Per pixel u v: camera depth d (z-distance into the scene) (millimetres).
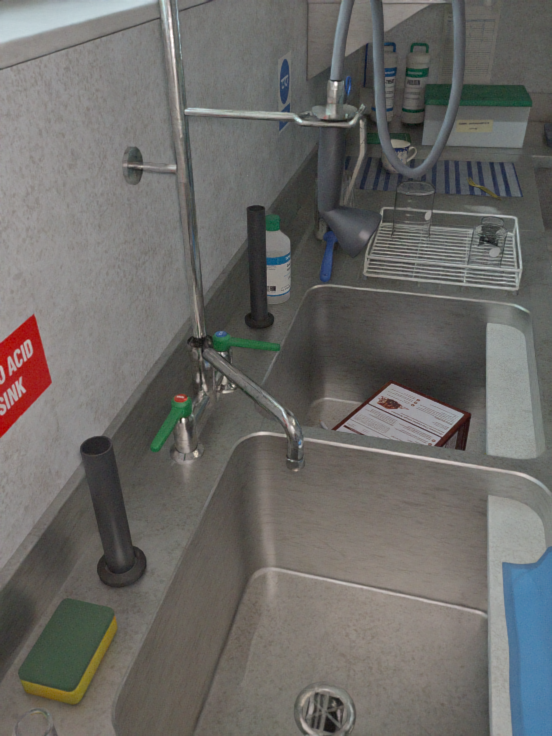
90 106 748
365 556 1113
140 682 743
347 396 1581
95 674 706
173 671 843
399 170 856
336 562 1138
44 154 675
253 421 1052
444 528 1036
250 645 1062
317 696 1003
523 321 1348
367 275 1446
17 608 710
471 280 1414
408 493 1018
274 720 964
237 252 1347
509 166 2076
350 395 1577
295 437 807
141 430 963
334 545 1118
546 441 1005
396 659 1039
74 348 781
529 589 835
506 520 939
